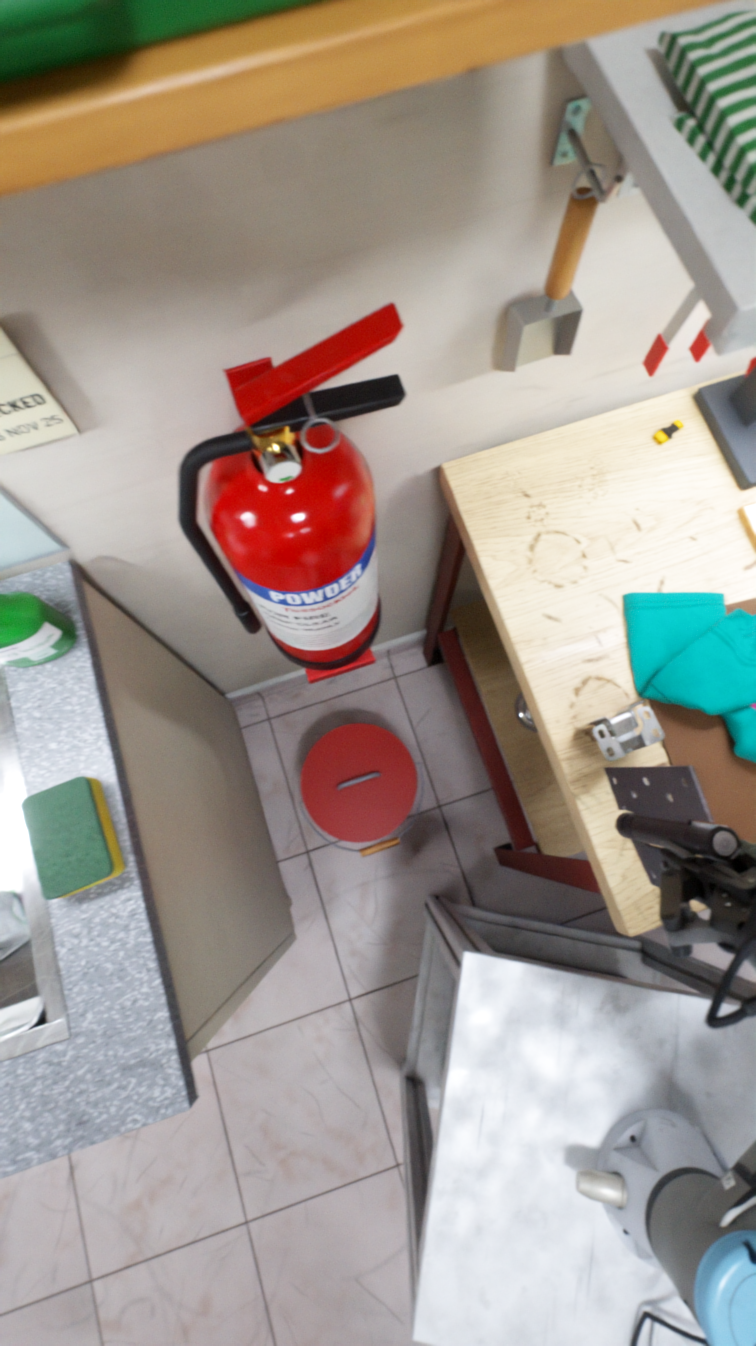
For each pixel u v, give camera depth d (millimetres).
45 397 504
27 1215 1331
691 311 624
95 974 615
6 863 782
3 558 705
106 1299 1292
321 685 1601
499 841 1498
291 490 529
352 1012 1414
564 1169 695
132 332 497
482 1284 671
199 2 167
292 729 1574
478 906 1464
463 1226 684
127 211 412
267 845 1376
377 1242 1307
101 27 165
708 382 810
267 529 532
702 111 330
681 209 334
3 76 169
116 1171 1348
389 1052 1393
